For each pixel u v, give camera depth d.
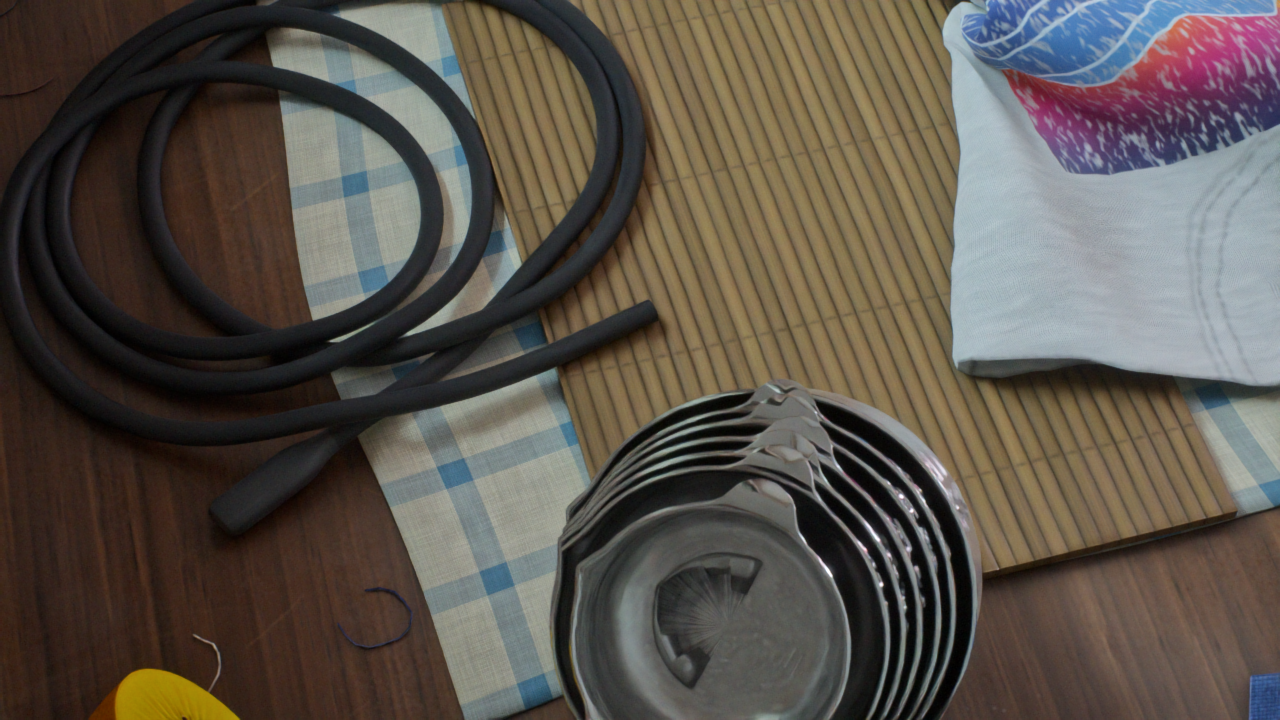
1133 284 0.581
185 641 0.527
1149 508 0.552
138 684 0.479
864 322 0.578
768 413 0.451
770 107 0.614
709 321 0.576
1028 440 0.561
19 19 0.625
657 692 0.439
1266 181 0.605
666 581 0.440
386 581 0.538
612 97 0.607
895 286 0.584
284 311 0.577
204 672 0.523
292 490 0.542
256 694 0.521
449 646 0.528
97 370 0.565
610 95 0.607
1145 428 0.564
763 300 0.580
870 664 0.441
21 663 0.522
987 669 0.532
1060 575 0.547
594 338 0.565
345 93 0.607
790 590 0.435
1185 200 0.603
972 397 0.567
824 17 0.632
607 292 0.579
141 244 0.586
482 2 0.630
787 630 0.436
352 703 0.521
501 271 0.586
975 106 0.596
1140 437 0.563
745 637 0.437
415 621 0.532
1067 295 0.568
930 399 0.566
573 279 0.574
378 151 0.605
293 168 0.600
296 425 0.542
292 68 0.619
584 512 0.448
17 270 0.574
